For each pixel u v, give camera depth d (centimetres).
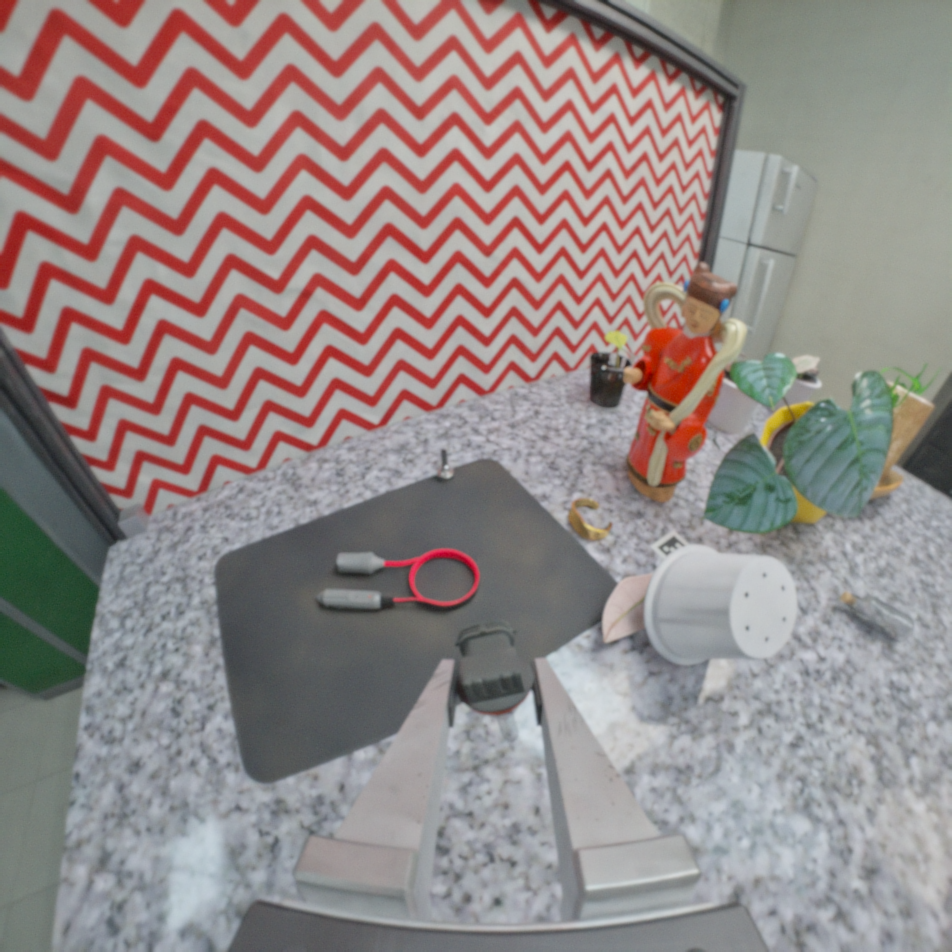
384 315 56.6
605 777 8.5
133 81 22.0
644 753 27.9
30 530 56.0
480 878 20.6
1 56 15.5
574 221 62.7
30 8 14.8
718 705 30.4
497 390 77.9
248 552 46.1
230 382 48.7
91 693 28.3
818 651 32.8
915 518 47.8
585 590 42.5
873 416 28.2
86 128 22.1
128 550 45.1
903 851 16.8
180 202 31.7
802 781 23.0
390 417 68.3
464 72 37.7
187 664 33.2
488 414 72.0
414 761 9.5
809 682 30.3
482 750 29.3
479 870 21.1
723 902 17.4
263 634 37.2
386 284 53.7
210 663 33.8
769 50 99.3
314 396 58.0
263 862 20.1
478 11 32.7
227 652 34.9
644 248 75.2
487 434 66.9
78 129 21.8
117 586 39.9
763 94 111.3
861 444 29.4
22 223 23.1
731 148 64.0
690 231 79.2
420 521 51.1
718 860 19.7
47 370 31.7
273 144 33.4
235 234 37.8
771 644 24.8
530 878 20.5
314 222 42.5
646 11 67.7
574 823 7.0
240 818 22.5
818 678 30.4
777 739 26.5
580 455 62.4
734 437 67.4
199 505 53.3
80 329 32.2
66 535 64.0
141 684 30.3
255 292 43.8
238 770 25.7
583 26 38.8
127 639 34.2
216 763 25.8
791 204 107.2
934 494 52.8
